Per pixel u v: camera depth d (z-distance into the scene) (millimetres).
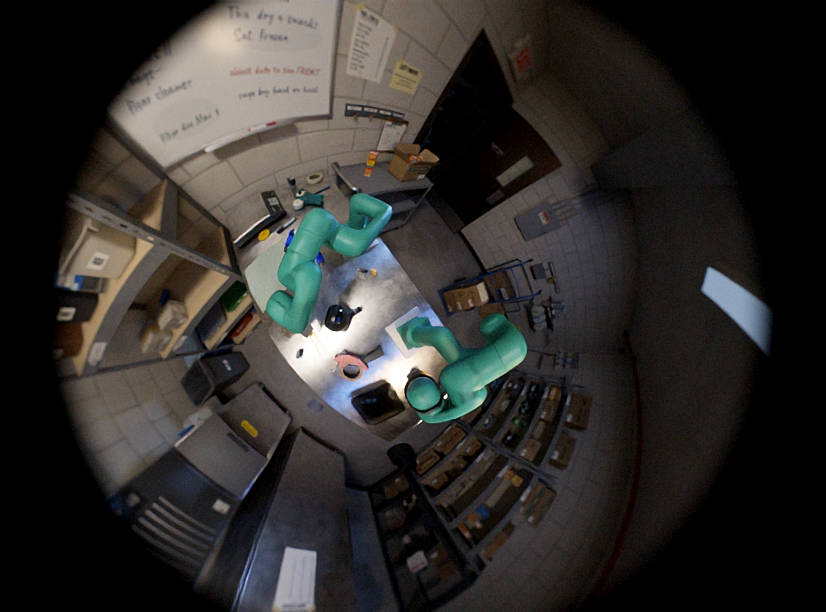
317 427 998
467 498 568
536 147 416
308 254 224
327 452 797
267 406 632
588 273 786
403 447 1305
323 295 546
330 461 701
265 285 410
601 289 679
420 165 709
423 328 544
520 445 746
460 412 213
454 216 1939
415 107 312
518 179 830
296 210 482
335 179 724
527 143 444
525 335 2327
